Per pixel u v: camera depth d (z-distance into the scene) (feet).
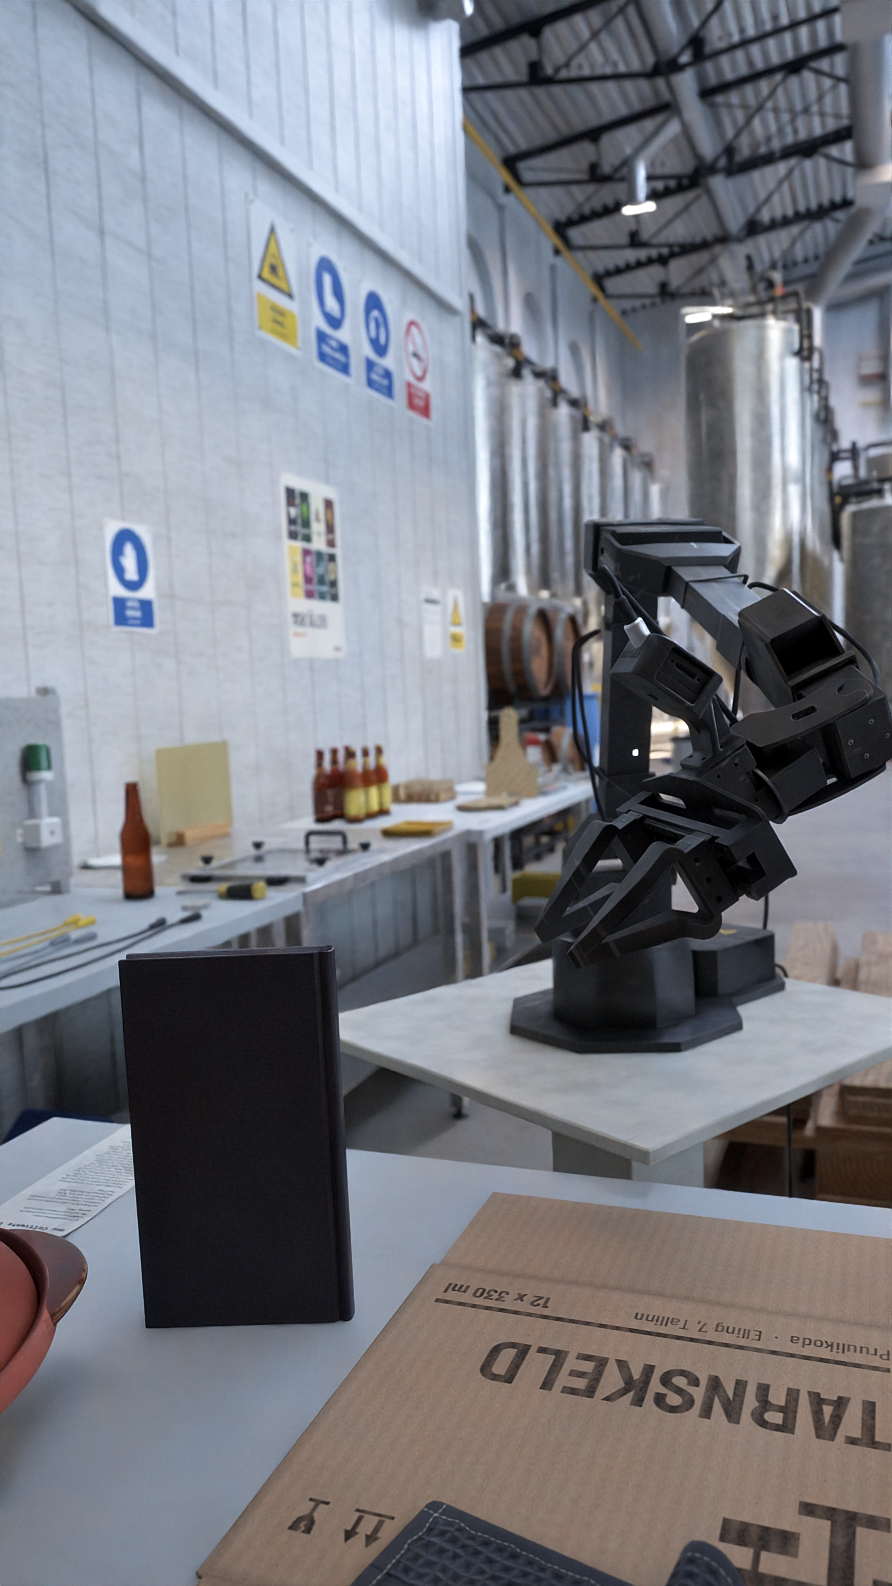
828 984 8.359
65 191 9.106
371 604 14.445
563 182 75.359
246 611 11.659
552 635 24.984
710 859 1.941
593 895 2.236
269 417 12.090
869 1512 1.478
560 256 90.199
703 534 2.956
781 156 82.039
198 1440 1.713
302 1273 2.008
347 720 13.787
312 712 12.980
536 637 24.308
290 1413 1.768
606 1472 1.574
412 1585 1.378
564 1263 2.145
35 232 8.782
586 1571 1.388
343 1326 2.004
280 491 12.276
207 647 10.965
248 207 11.690
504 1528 1.478
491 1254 2.191
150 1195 1.997
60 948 5.944
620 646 3.212
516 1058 3.164
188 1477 1.633
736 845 1.874
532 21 61.815
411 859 9.068
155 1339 1.989
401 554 15.344
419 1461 1.613
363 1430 1.686
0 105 8.443
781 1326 1.906
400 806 13.121
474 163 71.485
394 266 15.182
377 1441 1.660
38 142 8.819
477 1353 1.868
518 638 23.458
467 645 17.725
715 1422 1.669
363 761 11.899
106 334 9.595
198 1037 1.968
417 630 15.849
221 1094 1.977
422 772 15.989
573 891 2.188
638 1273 2.097
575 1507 1.510
